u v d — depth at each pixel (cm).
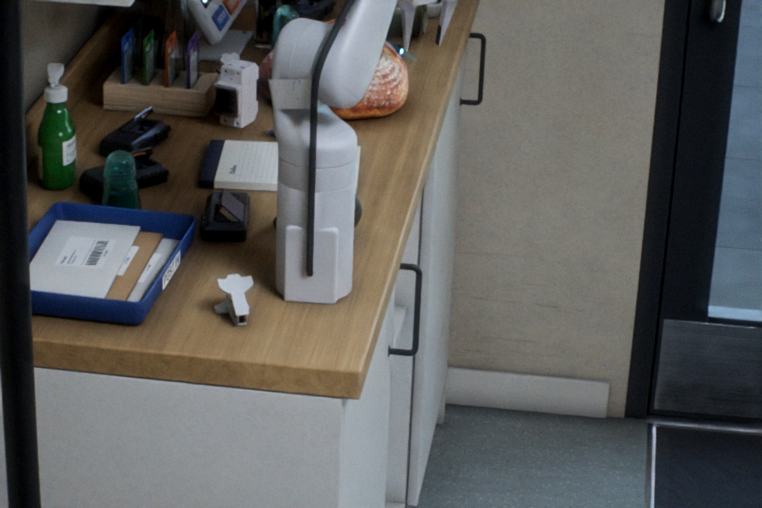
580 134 379.2
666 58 370.9
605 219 385.6
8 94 172.9
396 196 270.0
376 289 243.6
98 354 227.9
